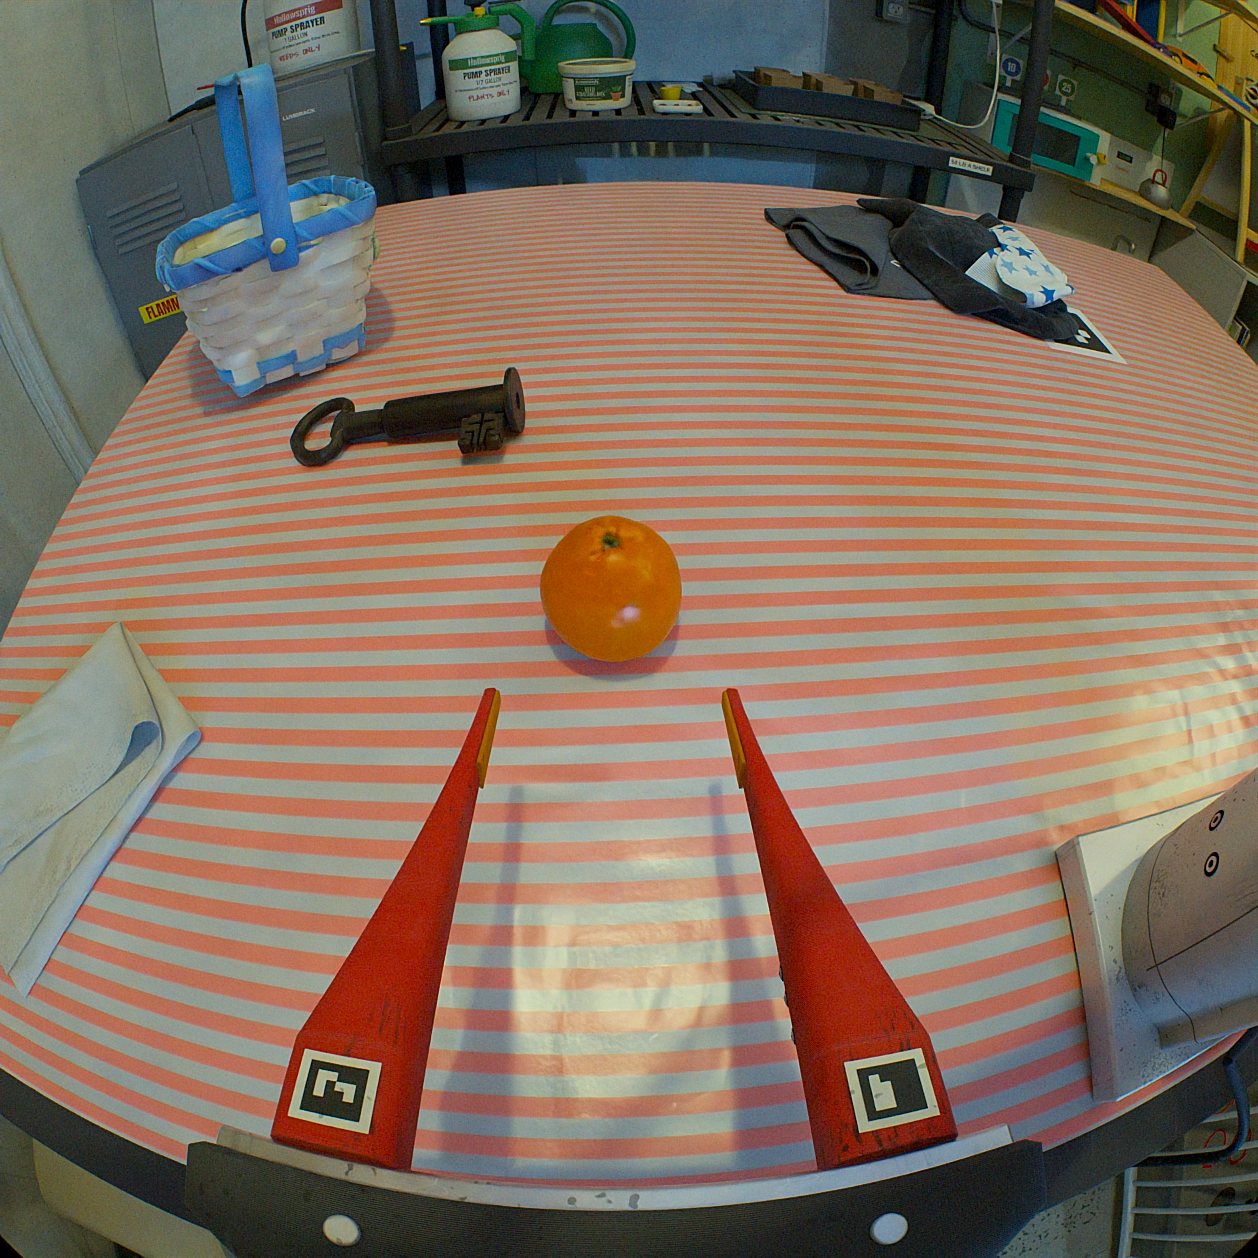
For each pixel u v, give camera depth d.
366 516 0.342
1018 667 0.281
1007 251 0.486
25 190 0.606
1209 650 0.282
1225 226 1.140
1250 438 0.416
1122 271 0.621
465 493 0.350
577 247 0.540
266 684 0.281
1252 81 0.666
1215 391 0.459
